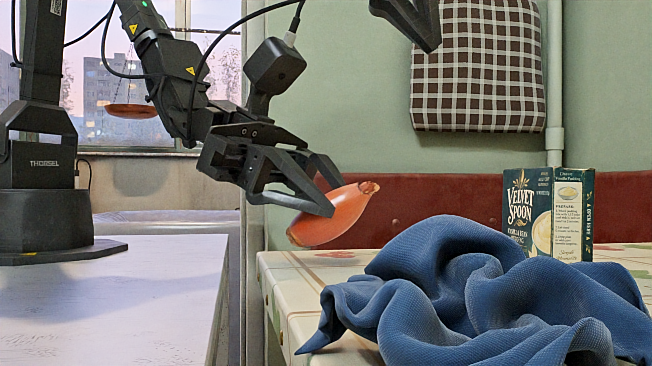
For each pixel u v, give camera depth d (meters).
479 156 1.047
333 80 0.987
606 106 0.954
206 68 0.577
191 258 0.597
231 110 0.494
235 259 1.416
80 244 0.630
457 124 0.996
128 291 0.407
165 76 0.519
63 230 0.604
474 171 1.045
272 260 0.491
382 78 1.007
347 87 0.993
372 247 0.937
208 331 0.294
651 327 0.170
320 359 0.208
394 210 0.946
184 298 0.382
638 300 0.199
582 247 0.393
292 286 0.362
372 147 1.002
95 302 0.368
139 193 2.627
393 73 1.011
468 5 0.994
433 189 0.961
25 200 0.581
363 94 0.999
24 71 0.620
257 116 0.481
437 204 0.963
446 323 0.223
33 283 0.441
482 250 0.247
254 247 1.046
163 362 0.242
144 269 0.516
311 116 0.978
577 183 0.393
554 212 0.393
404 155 1.015
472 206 0.977
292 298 0.323
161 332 0.292
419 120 0.980
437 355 0.157
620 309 0.176
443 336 0.190
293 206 0.430
